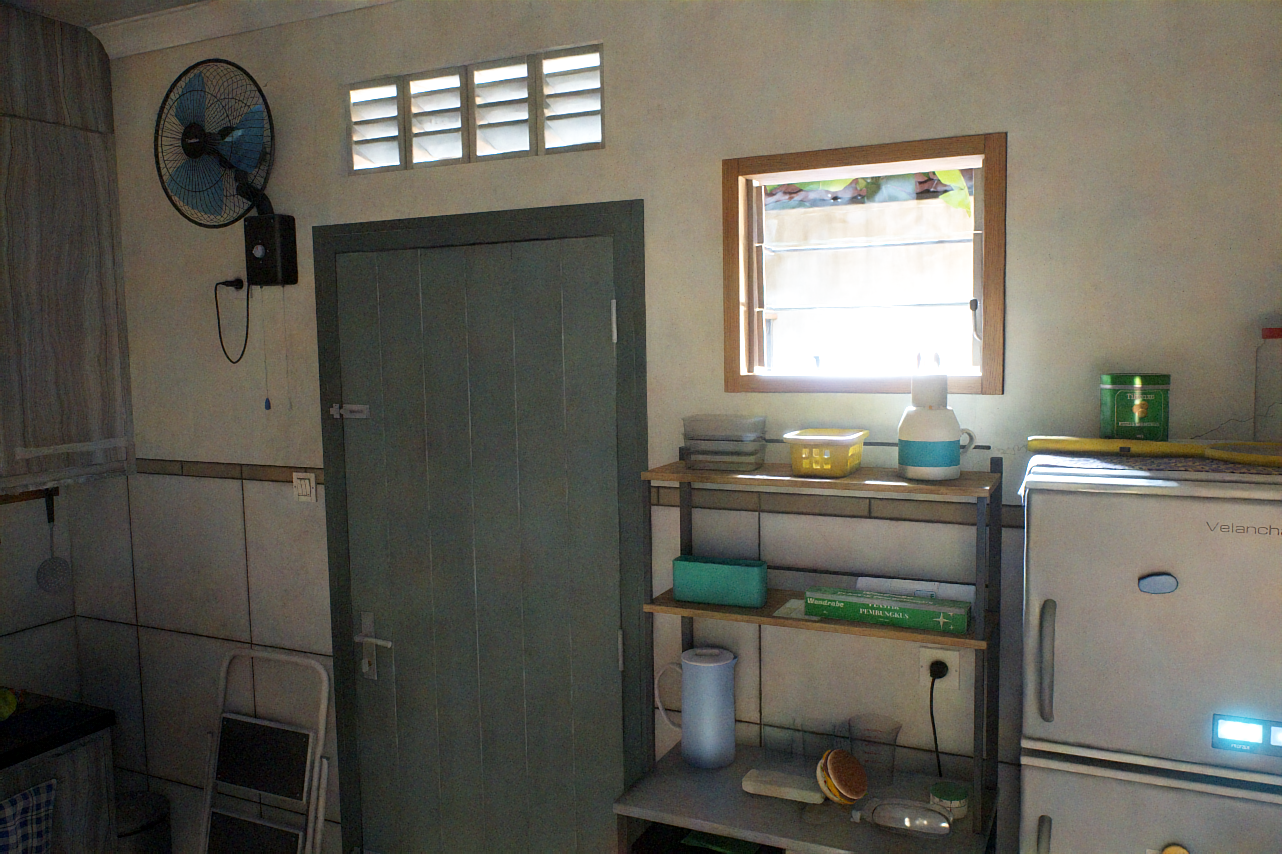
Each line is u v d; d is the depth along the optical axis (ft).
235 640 9.992
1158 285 6.203
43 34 9.371
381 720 9.220
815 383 7.171
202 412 9.889
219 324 9.285
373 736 9.280
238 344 9.596
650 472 6.836
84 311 9.801
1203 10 5.967
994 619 6.417
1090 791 4.648
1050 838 4.650
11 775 8.375
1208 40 5.970
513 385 8.269
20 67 9.183
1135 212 6.221
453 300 8.449
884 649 7.159
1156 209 6.170
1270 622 4.273
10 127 9.103
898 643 7.111
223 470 9.838
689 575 6.924
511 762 8.629
